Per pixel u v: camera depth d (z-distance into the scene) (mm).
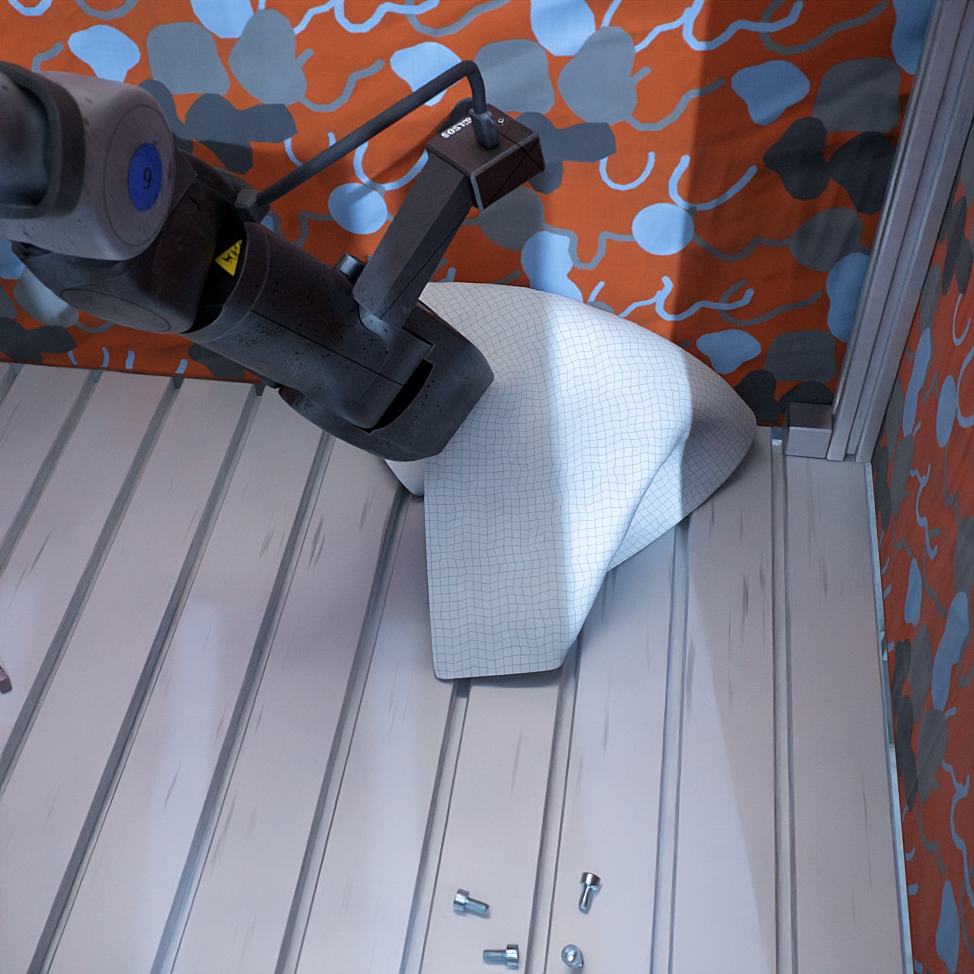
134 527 837
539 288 826
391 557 831
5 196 456
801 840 679
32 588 805
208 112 762
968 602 592
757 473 858
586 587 743
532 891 663
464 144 619
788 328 821
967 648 587
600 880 667
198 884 671
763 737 722
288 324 603
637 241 788
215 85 747
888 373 799
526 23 691
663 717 732
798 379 852
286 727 733
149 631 781
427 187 623
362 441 687
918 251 729
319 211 805
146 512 846
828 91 696
